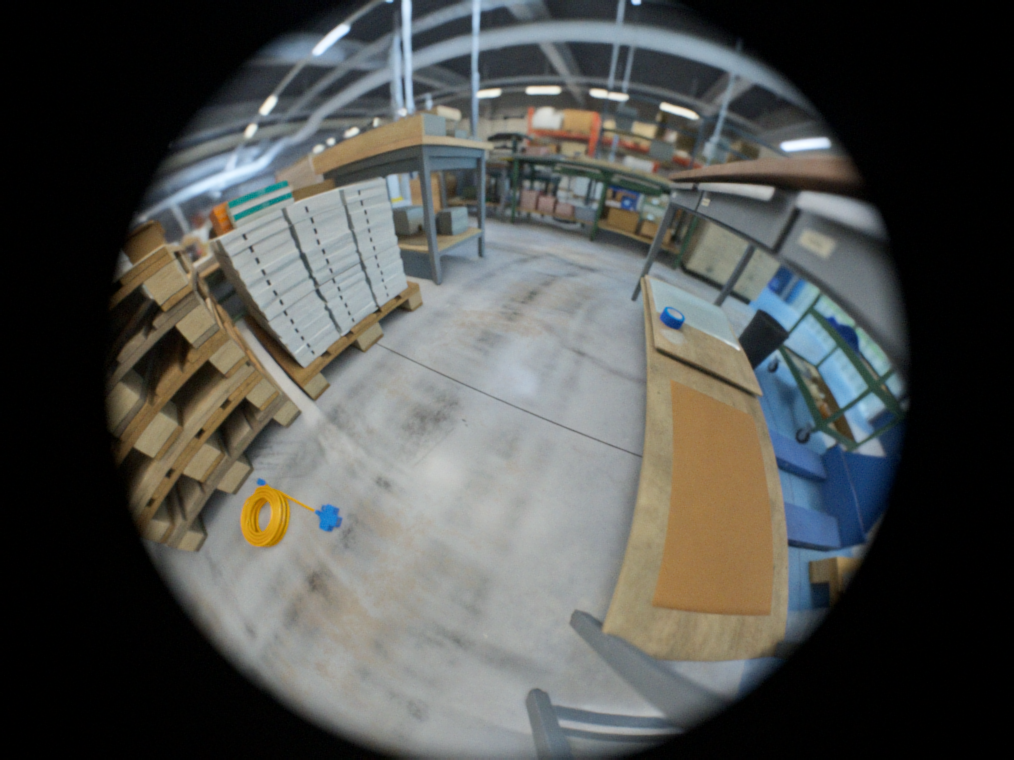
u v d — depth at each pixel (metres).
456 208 1.376
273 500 0.446
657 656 0.190
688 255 2.010
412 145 0.734
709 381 0.696
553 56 2.664
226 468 0.410
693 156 1.539
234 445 0.447
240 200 0.296
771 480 0.413
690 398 0.637
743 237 0.300
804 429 0.646
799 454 0.555
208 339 0.328
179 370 0.253
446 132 0.837
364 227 0.719
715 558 0.309
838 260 0.085
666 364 0.741
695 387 0.672
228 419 0.501
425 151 0.784
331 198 0.537
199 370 0.413
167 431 0.218
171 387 0.232
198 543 0.251
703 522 0.375
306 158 0.924
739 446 0.507
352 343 0.961
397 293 1.060
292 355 0.682
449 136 0.852
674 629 0.223
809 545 0.303
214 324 0.338
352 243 0.711
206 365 0.433
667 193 1.955
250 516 0.394
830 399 0.605
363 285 0.849
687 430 0.555
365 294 0.875
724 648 0.155
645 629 0.237
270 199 0.378
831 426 0.519
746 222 0.271
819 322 0.629
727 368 0.704
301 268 0.557
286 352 0.754
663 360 0.755
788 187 0.148
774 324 0.922
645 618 0.253
